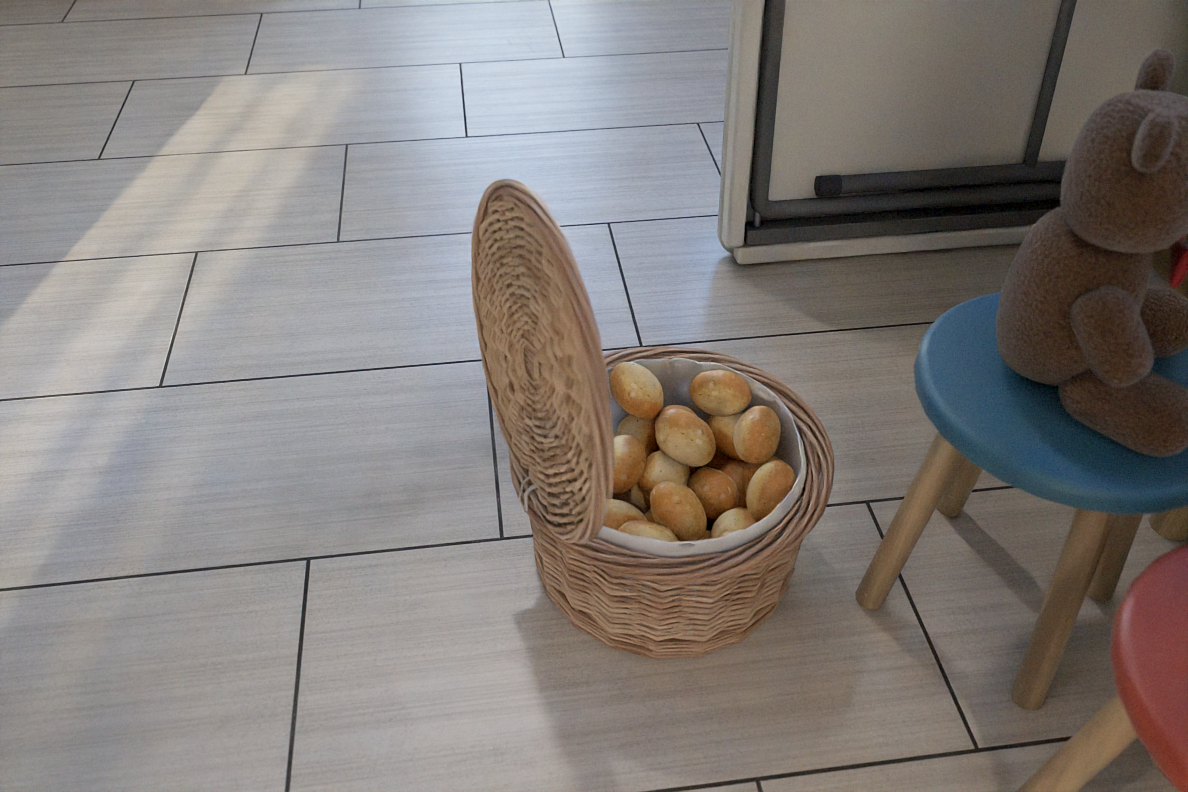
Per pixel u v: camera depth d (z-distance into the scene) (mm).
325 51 1920
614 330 1296
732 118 1278
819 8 1235
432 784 845
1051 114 1357
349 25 2011
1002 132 1362
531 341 779
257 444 1140
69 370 1233
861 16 1247
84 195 1532
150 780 846
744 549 837
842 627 962
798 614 973
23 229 1462
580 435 707
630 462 922
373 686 913
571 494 767
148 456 1125
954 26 1270
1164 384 709
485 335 889
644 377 980
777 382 988
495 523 1056
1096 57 1320
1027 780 780
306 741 873
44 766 855
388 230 1465
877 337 1288
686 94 1793
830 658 937
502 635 954
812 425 944
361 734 878
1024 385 791
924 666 931
